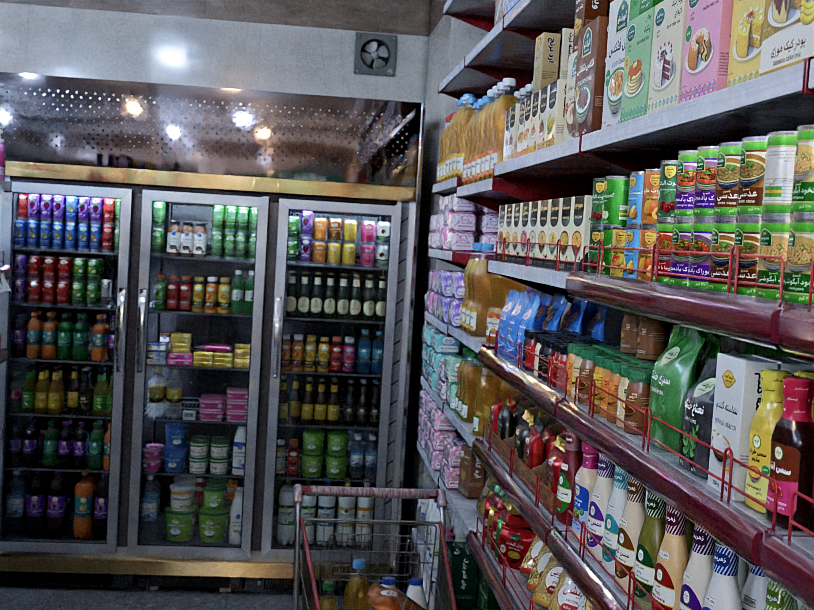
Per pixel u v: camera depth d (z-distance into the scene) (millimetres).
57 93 4962
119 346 5025
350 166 5123
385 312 5186
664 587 1688
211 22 5750
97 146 4997
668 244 1765
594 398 2065
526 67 3876
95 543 5121
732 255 1445
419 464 5294
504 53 3615
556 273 2378
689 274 1629
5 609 4872
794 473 1289
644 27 1894
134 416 5094
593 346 2342
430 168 5490
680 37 1711
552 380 2409
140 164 5022
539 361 2611
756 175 1433
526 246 2810
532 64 3803
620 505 1980
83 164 4996
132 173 5018
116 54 5712
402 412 5267
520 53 3597
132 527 5130
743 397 1424
